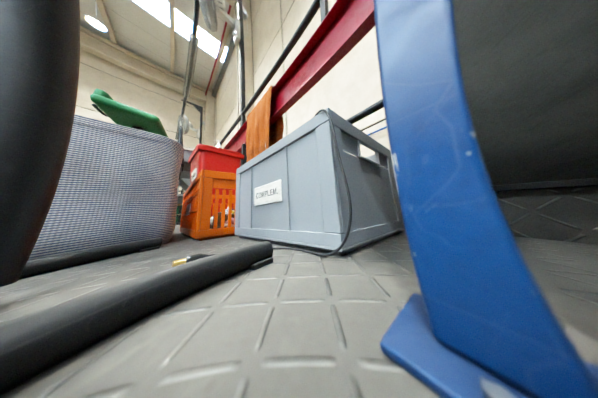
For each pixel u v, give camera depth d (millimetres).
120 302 107
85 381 84
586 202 325
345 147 272
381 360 72
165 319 112
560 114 343
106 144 433
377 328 87
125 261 315
